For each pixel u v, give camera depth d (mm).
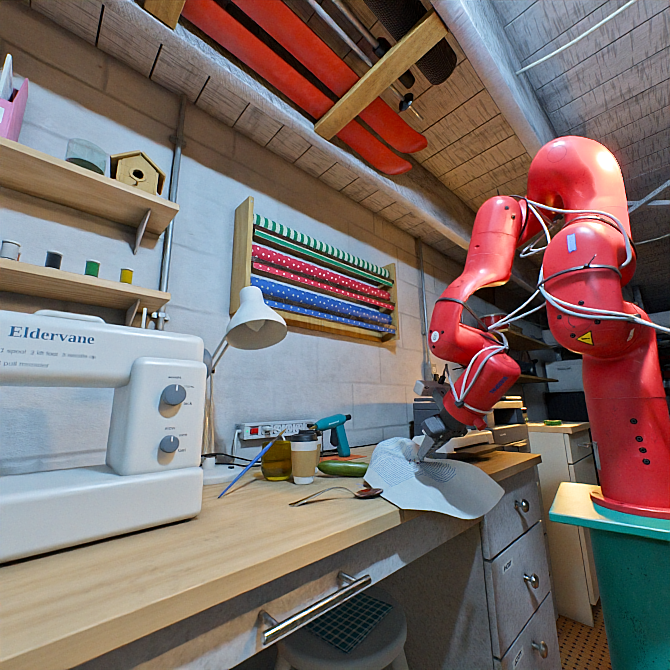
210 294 1061
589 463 1650
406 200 1306
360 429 1435
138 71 1016
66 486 410
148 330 531
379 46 764
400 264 1885
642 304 2952
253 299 735
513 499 921
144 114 1010
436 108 1162
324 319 1395
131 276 796
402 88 1087
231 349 1079
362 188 1585
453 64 817
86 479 443
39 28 857
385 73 804
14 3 829
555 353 3970
